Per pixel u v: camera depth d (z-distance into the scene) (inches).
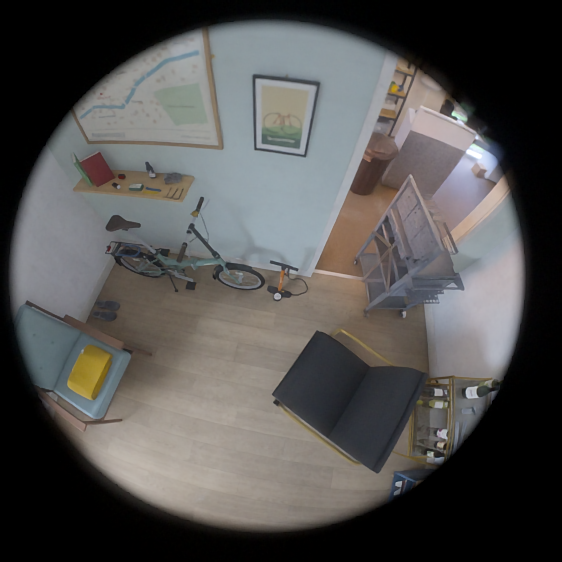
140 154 55.48
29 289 59.26
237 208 68.40
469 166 141.60
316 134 43.86
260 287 88.58
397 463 65.80
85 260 82.21
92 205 79.67
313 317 89.41
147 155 55.52
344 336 86.15
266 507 60.25
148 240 96.63
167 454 66.73
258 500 61.31
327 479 64.39
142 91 39.81
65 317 64.57
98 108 43.37
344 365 66.02
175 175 58.56
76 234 75.71
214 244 89.61
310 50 30.61
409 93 122.77
